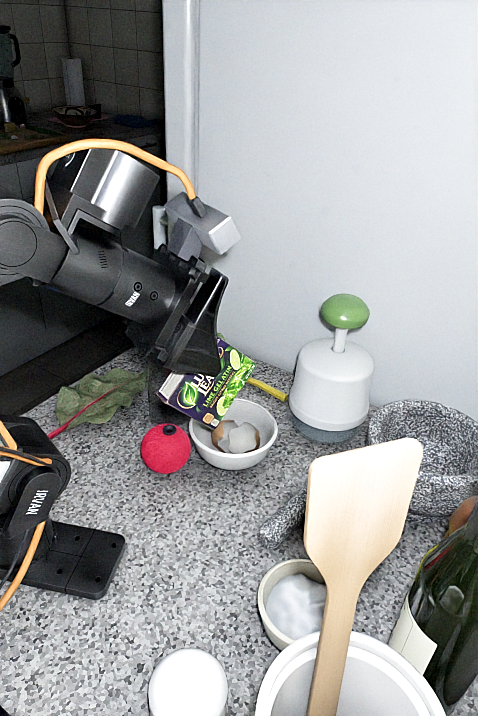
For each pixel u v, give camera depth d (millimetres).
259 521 592
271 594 489
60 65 2604
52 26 2499
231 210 776
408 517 599
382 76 585
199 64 701
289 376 829
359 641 333
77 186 387
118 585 519
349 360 658
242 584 526
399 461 261
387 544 287
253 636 484
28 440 474
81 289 421
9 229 347
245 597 515
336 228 697
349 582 297
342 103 622
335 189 674
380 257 681
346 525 276
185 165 787
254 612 503
